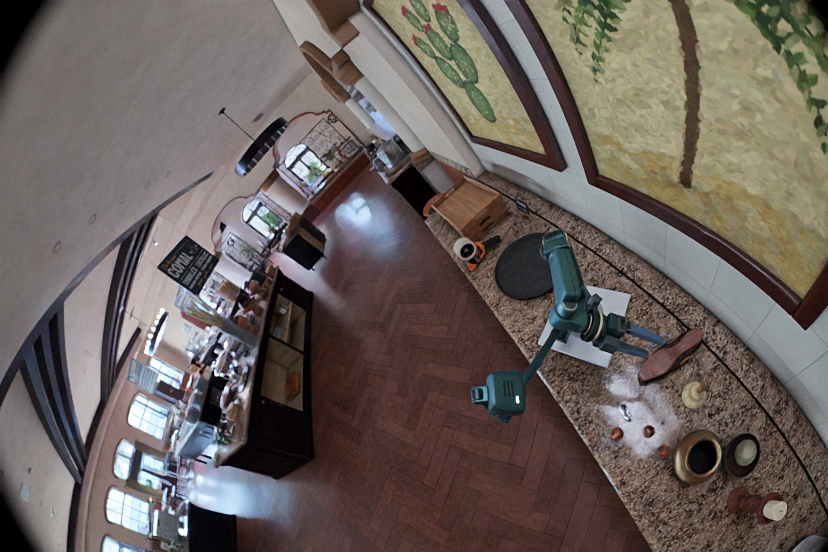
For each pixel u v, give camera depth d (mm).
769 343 334
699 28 146
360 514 1861
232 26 1560
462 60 849
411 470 1886
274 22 2187
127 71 772
